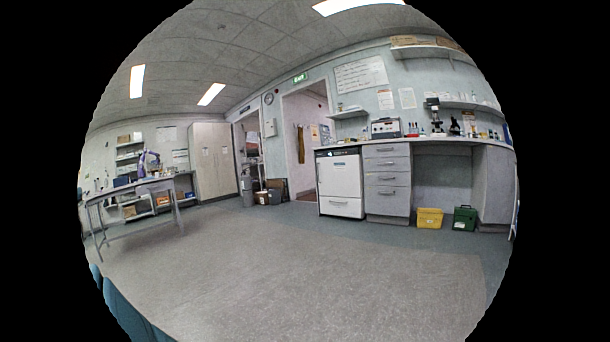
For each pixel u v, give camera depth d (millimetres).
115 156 2275
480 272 538
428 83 1376
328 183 2007
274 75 2839
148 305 616
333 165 1911
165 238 1763
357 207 1819
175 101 2816
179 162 3728
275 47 1905
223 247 1528
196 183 3837
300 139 3452
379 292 772
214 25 1087
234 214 2729
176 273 1043
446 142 1205
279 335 586
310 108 3823
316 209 2573
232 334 575
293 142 3439
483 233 907
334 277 983
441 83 1247
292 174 3323
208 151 3825
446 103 1188
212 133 3849
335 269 1066
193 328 564
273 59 2249
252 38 1587
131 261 1086
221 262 1250
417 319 507
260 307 773
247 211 2853
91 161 1548
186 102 3073
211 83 2613
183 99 2876
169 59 1371
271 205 3130
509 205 586
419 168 1779
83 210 1283
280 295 867
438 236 1176
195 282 962
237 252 1421
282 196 3250
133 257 1174
